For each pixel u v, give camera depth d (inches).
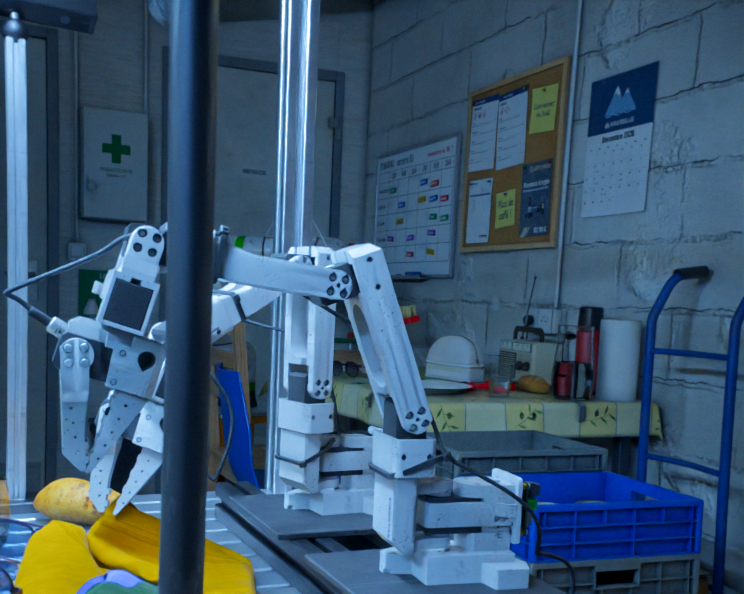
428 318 159.98
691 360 103.15
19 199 41.61
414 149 164.20
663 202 107.35
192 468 14.31
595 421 102.85
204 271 14.09
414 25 165.67
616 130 114.72
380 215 177.33
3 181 161.40
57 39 162.01
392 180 172.47
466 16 148.88
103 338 24.71
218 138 173.86
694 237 102.91
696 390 102.47
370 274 26.16
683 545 75.88
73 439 24.89
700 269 99.09
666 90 107.30
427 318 160.33
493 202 139.86
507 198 136.14
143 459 31.21
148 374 24.95
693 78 103.56
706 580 89.54
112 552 30.79
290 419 35.58
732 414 88.43
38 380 166.78
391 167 172.90
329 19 179.27
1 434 165.54
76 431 24.87
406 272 163.04
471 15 147.45
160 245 24.38
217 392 123.34
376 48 180.58
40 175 163.40
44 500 39.98
